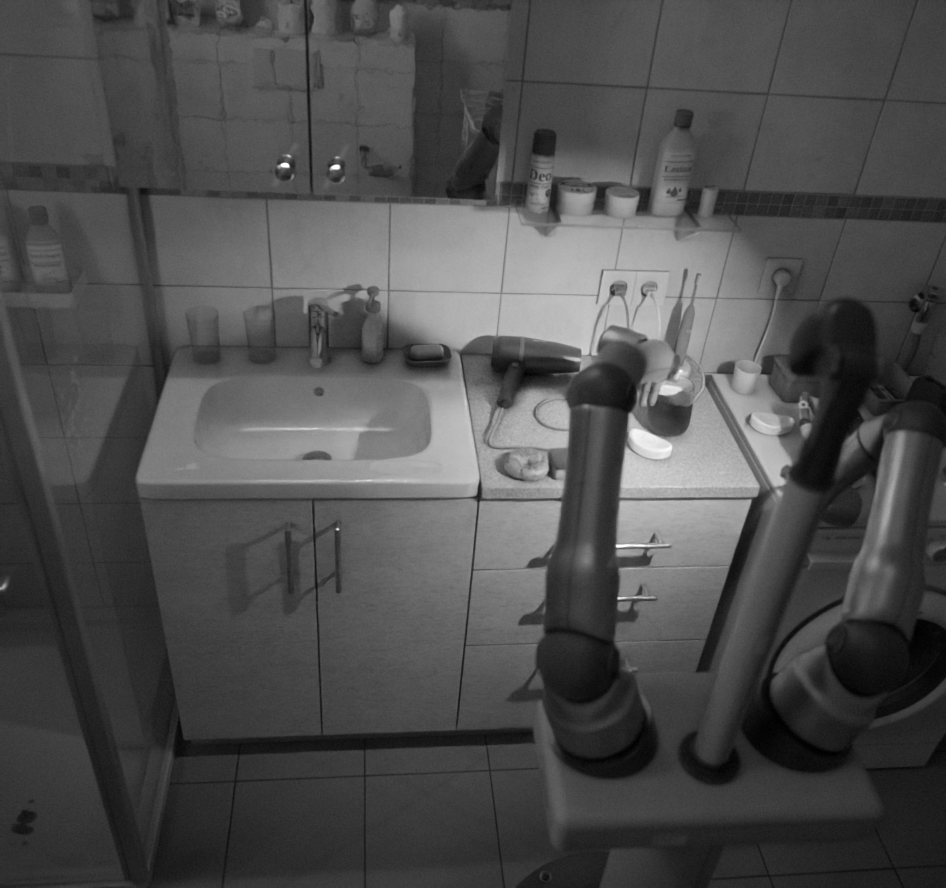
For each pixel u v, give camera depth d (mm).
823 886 2091
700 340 2217
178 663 1992
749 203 2019
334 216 1941
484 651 2069
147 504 1728
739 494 1850
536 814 2179
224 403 2004
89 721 1608
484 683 2135
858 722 1323
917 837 2207
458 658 2074
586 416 1299
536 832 2142
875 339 991
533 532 1868
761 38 1813
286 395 2038
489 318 2124
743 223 2046
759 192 2007
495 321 2130
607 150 1916
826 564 1822
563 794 1304
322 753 2267
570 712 1286
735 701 1254
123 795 1745
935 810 2270
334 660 2037
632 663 2145
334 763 2247
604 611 1250
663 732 1402
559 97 1841
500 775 2256
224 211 1912
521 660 2100
